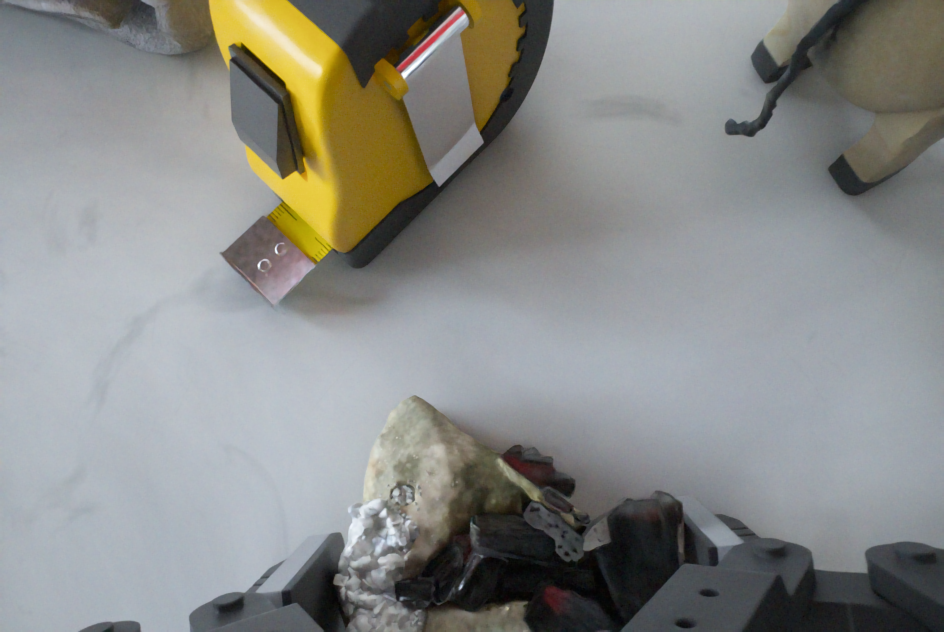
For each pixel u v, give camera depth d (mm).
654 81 182
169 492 170
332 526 164
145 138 192
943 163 170
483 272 175
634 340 168
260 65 124
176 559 166
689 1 186
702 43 183
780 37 167
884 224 168
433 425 150
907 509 154
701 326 167
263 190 185
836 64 131
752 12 183
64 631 165
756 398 162
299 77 117
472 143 165
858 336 163
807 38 126
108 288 183
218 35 128
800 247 169
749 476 158
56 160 193
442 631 135
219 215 185
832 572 111
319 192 147
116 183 189
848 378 161
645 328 168
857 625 99
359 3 111
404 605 137
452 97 144
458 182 181
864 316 164
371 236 165
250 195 185
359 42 112
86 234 187
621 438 163
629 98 181
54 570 168
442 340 172
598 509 160
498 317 172
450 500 142
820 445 159
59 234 188
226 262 182
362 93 122
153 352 178
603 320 169
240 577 164
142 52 198
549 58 186
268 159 137
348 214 150
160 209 187
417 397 156
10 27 203
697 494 159
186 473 170
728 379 164
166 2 173
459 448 147
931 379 160
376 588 138
